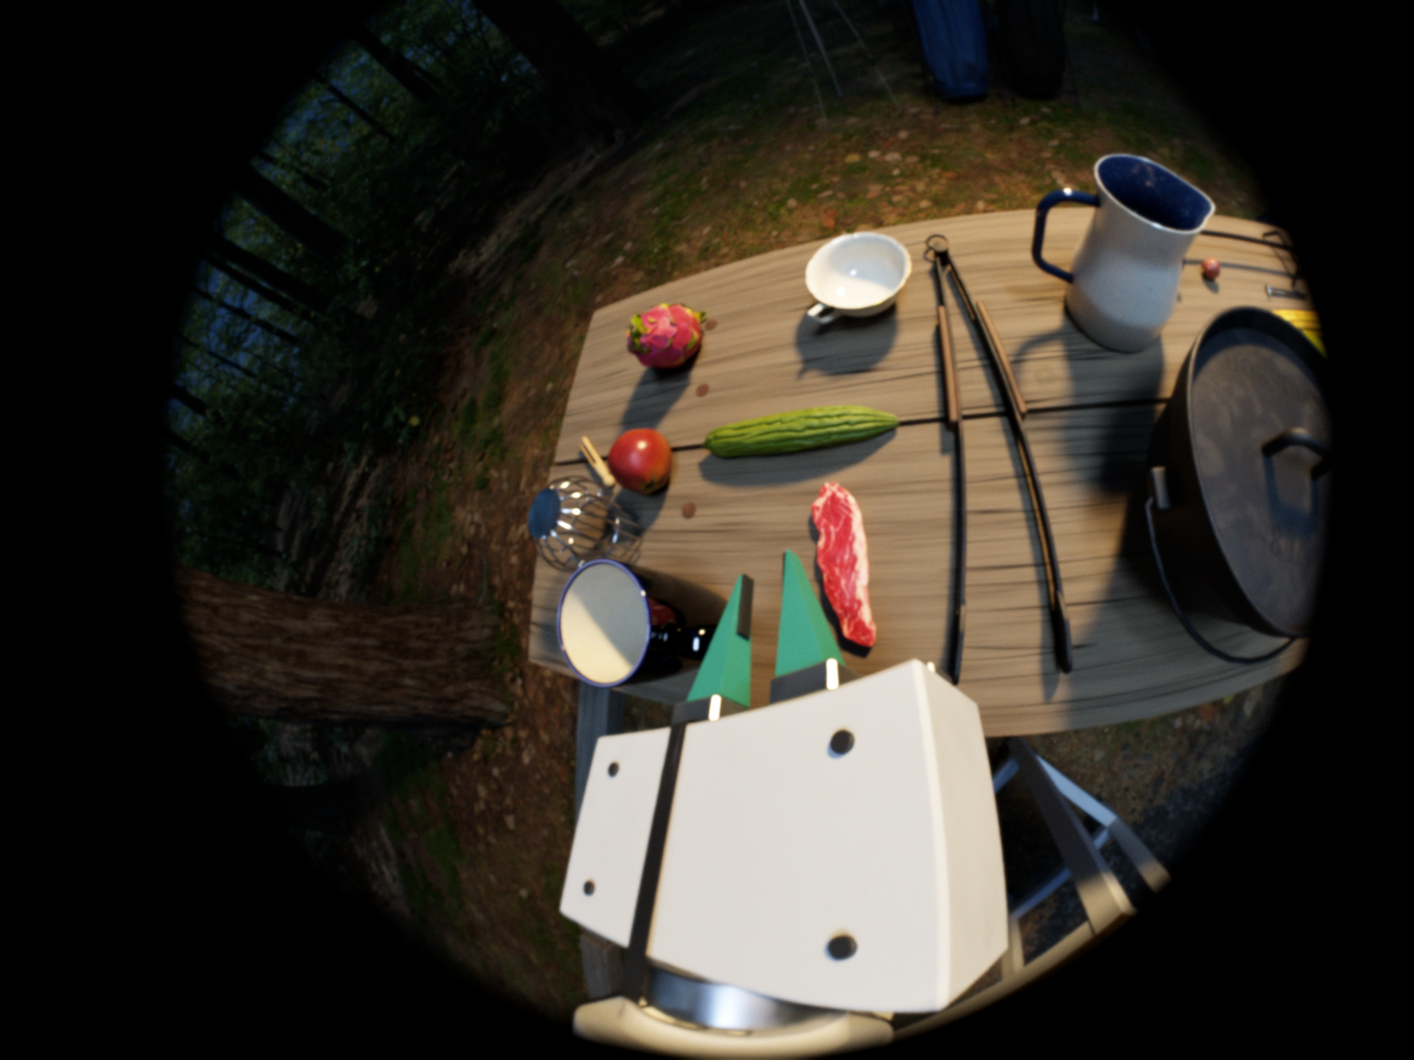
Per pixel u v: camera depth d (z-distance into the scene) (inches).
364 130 483.97
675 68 147.37
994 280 14.40
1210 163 30.02
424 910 49.41
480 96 144.10
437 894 48.85
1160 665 7.77
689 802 3.71
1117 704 8.11
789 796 3.09
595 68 97.85
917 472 13.62
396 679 43.16
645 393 20.40
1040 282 13.44
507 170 170.06
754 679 13.62
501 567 67.98
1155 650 8.03
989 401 13.19
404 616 50.07
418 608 59.54
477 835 51.36
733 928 2.23
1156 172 6.73
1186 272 10.15
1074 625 9.72
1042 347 12.78
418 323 134.82
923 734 2.73
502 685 58.34
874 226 56.97
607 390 21.83
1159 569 6.61
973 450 12.97
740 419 17.42
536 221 124.99
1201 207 5.85
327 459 176.20
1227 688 5.95
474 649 58.38
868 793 2.65
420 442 102.29
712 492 16.85
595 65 96.97
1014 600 10.89
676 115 110.67
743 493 16.24
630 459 15.85
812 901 2.14
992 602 11.20
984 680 10.48
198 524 139.54
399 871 58.21
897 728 2.93
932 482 13.29
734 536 15.81
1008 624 10.74
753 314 19.11
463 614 59.18
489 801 52.76
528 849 46.23
